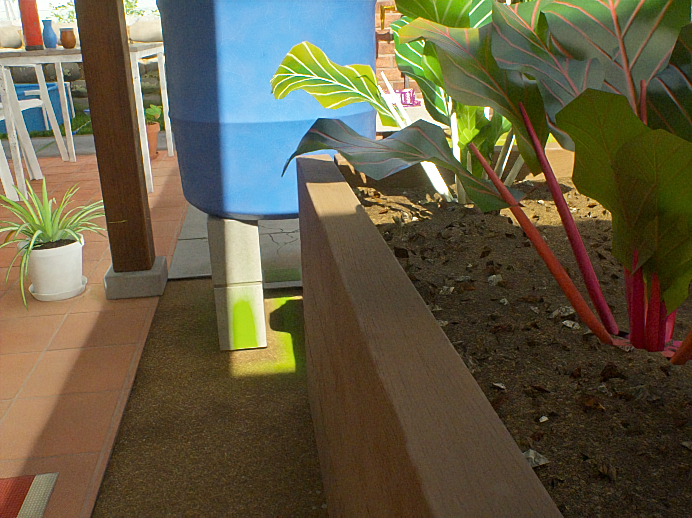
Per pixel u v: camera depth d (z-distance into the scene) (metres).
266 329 1.939
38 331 1.941
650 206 0.497
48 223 2.112
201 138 1.607
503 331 0.709
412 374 0.512
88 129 5.706
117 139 2.020
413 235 0.998
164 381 1.669
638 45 0.626
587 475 0.476
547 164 0.597
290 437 1.427
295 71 0.986
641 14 0.632
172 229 2.891
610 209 0.543
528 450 0.495
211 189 1.649
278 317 2.012
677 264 0.506
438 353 0.543
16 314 2.063
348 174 1.344
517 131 0.593
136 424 1.489
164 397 1.596
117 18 1.912
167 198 3.423
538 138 0.610
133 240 2.127
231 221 1.681
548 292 0.805
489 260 0.907
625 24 0.635
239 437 1.432
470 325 0.731
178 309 2.095
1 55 3.219
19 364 1.749
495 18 0.627
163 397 1.596
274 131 1.552
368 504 0.632
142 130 3.436
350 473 0.773
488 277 0.838
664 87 0.585
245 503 1.232
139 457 1.373
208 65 1.529
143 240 2.132
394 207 1.190
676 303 0.538
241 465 1.340
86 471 1.314
